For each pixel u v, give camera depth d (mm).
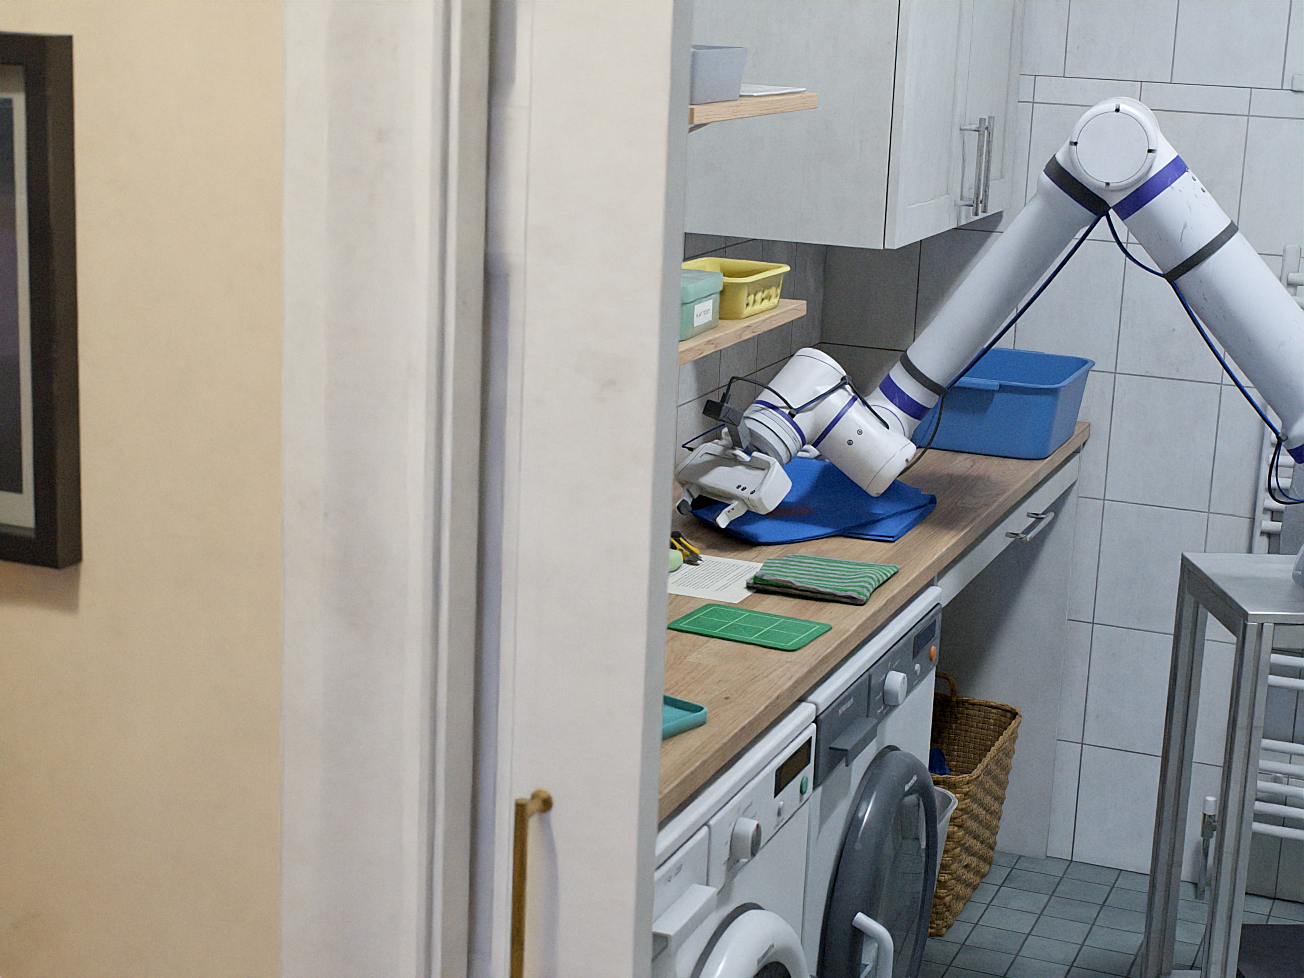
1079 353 4297
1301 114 4059
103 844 1685
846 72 3507
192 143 1535
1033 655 4431
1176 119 4144
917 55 3520
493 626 1594
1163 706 4373
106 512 1624
